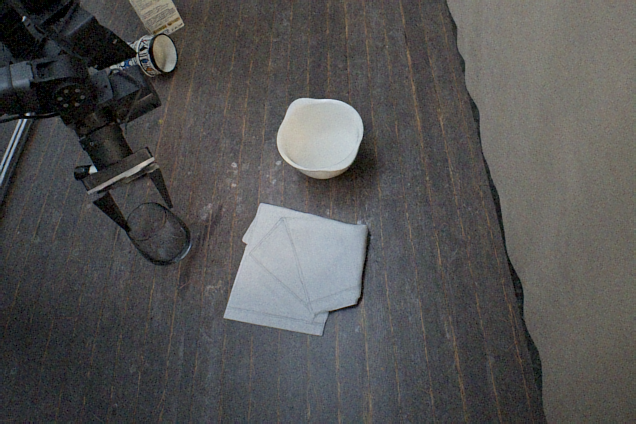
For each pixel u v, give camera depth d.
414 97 1.019
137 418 0.671
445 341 0.722
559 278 0.520
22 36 1.110
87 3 1.295
